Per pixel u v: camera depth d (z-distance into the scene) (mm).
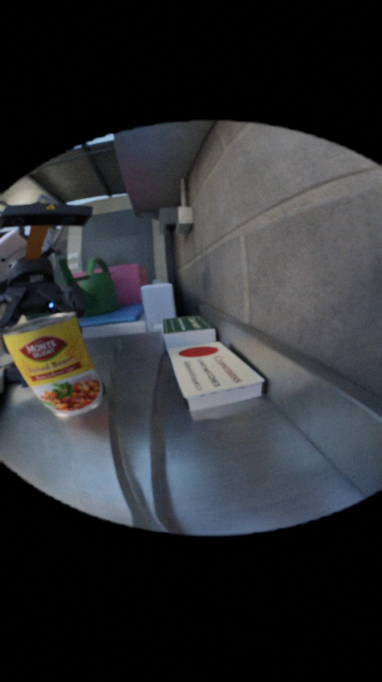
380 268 57
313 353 121
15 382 149
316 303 111
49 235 197
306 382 96
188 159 240
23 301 135
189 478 64
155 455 76
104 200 1215
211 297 376
